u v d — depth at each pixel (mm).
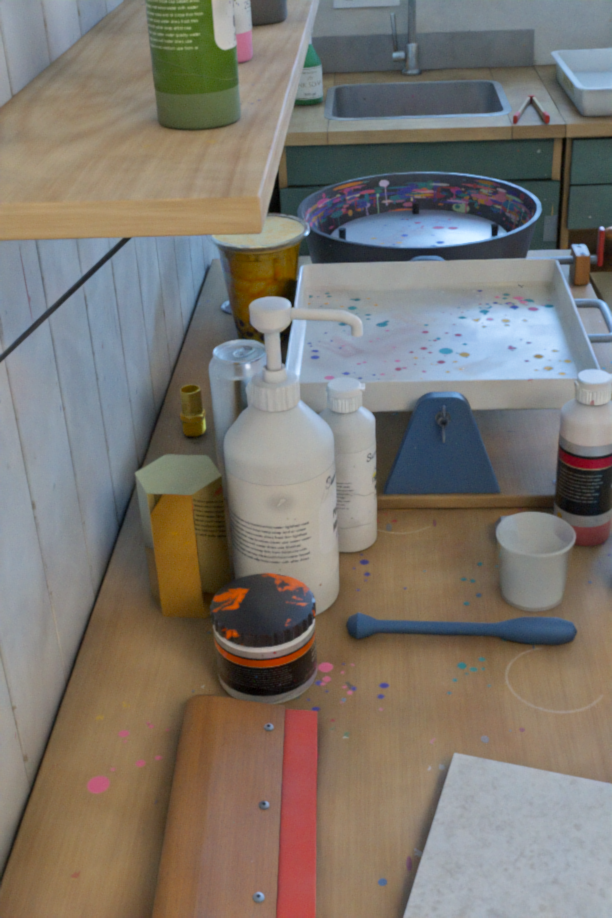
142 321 1356
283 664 942
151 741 930
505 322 1376
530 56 3041
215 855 792
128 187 663
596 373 1083
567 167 2613
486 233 1676
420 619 1051
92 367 1118
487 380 1171
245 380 1148
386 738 922
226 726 900
